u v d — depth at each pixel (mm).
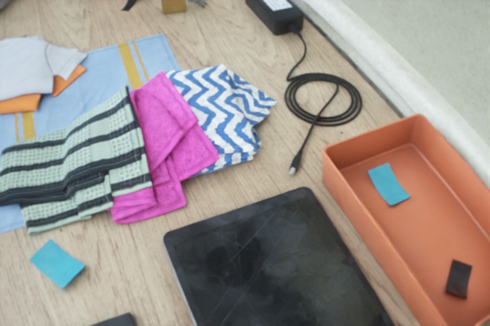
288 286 479
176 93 589
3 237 520
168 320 464
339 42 760
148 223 537
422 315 443
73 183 544
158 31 770
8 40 720
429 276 488
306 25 782
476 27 496
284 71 704
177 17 796
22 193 543
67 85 681
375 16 671
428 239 518
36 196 547
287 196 551
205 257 500
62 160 580
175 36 761
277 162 594
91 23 792
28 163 576
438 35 563
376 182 566
